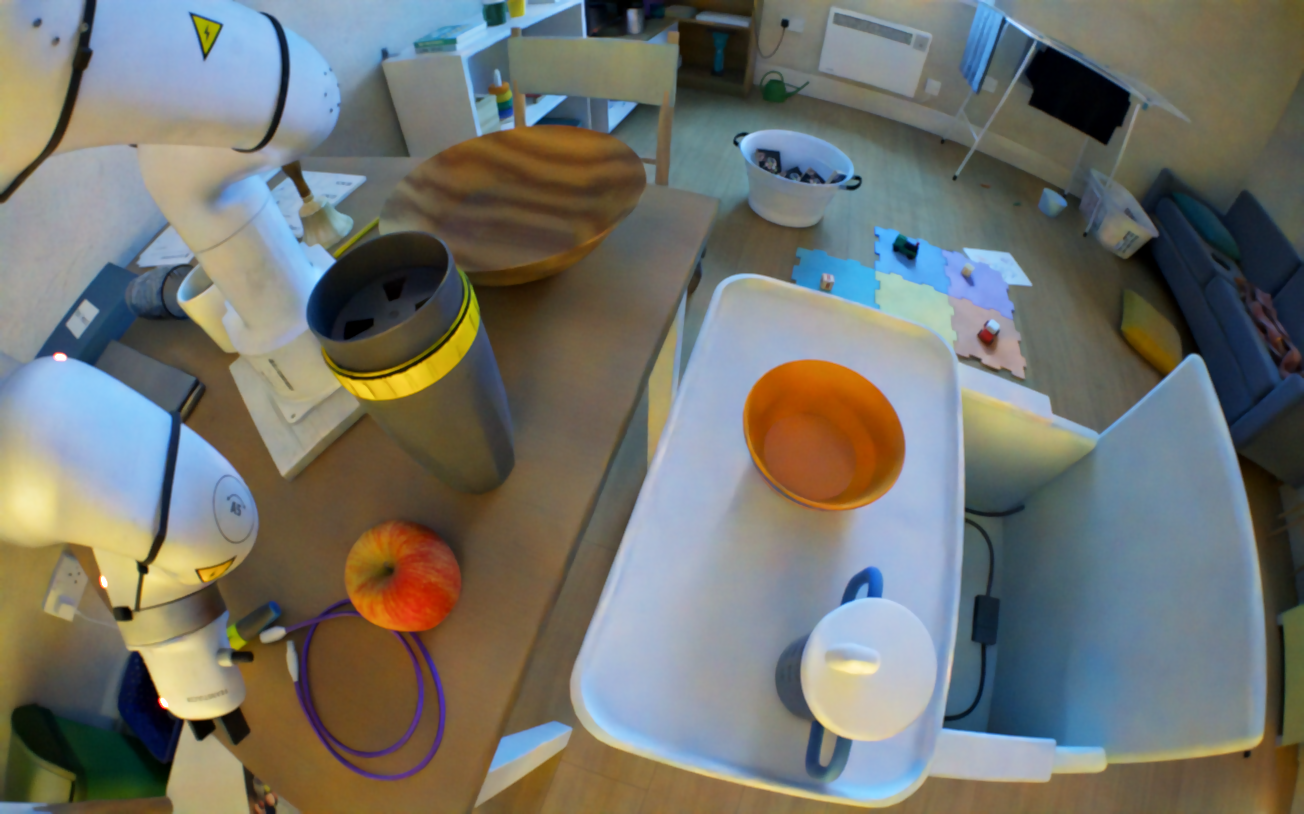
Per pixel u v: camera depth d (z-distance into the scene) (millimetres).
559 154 525
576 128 509
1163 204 1613
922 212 1849
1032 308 1558
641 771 825
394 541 271
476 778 253
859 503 297
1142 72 1350
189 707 169
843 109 2434
